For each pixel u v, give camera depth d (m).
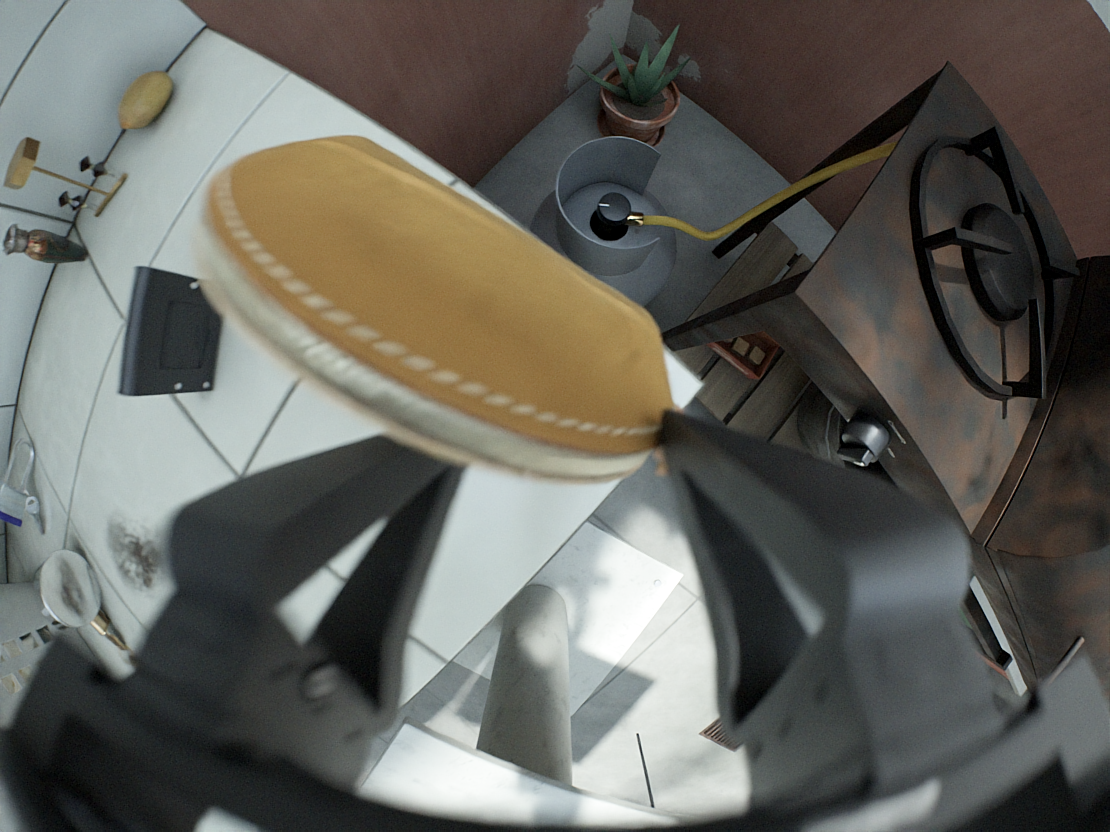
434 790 0.312
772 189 0.975
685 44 0.762
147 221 0.210
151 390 0.167
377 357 0.065
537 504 0.233
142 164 0.204
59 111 0.115
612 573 1.058
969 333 0.240
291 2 0.245
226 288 0.064
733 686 0.064
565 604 1.060
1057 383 0.230
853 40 0.457
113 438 0.227
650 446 0.107
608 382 0.103
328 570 0.238
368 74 0.430
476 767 0.307
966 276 0.236
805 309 0.244
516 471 0.083
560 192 0.566
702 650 1.099
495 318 0.090
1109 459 0.148
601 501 0.235
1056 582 0.175
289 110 0.206
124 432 0.226
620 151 0.531
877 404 0.259
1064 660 0.171
